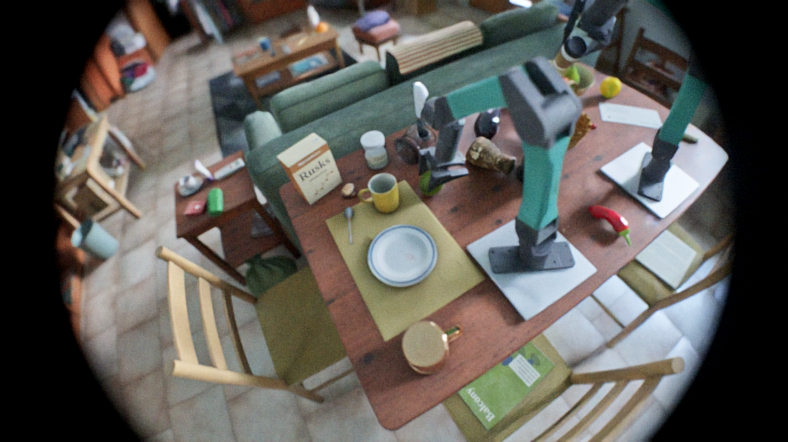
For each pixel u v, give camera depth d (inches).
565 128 18.36
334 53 130.35
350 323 27.24
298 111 45.11
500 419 30.05
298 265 66.31
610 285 53.77
